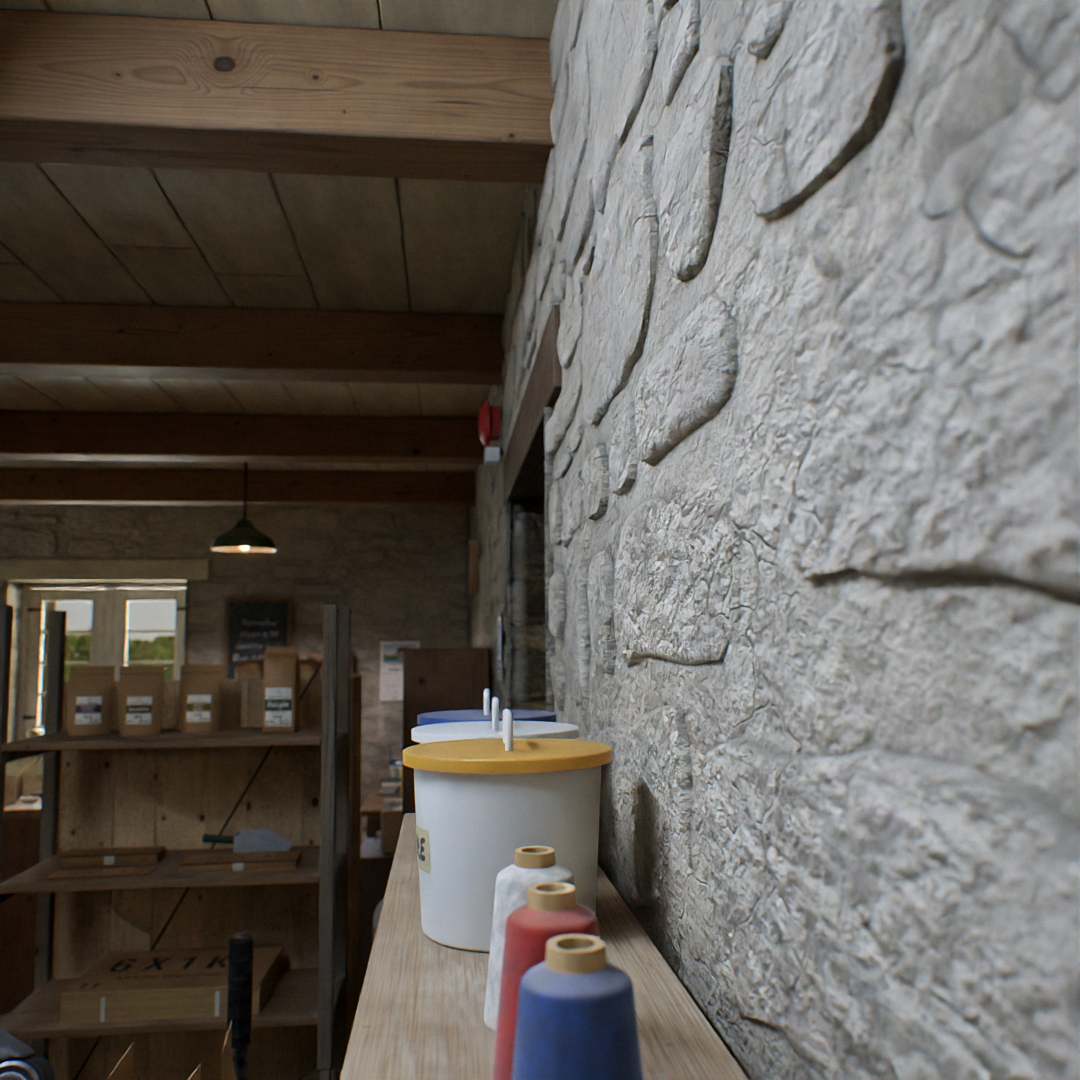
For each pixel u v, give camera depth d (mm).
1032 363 302
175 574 6827
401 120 1683
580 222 1335
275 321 3082
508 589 2859
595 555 1203
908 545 383
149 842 3291
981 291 330
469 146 1716
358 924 3620
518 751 834
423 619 6983
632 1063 414
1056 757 307
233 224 2484
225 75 1658
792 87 517
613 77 1073
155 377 3158
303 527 6959
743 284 627
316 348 3086
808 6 517
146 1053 3223
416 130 1684
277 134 1670
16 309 3001
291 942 3306
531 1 1634
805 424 496
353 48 1687
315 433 4505
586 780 822
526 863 619
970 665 357
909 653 402
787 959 521
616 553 1107
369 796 5901
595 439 1261
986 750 346
